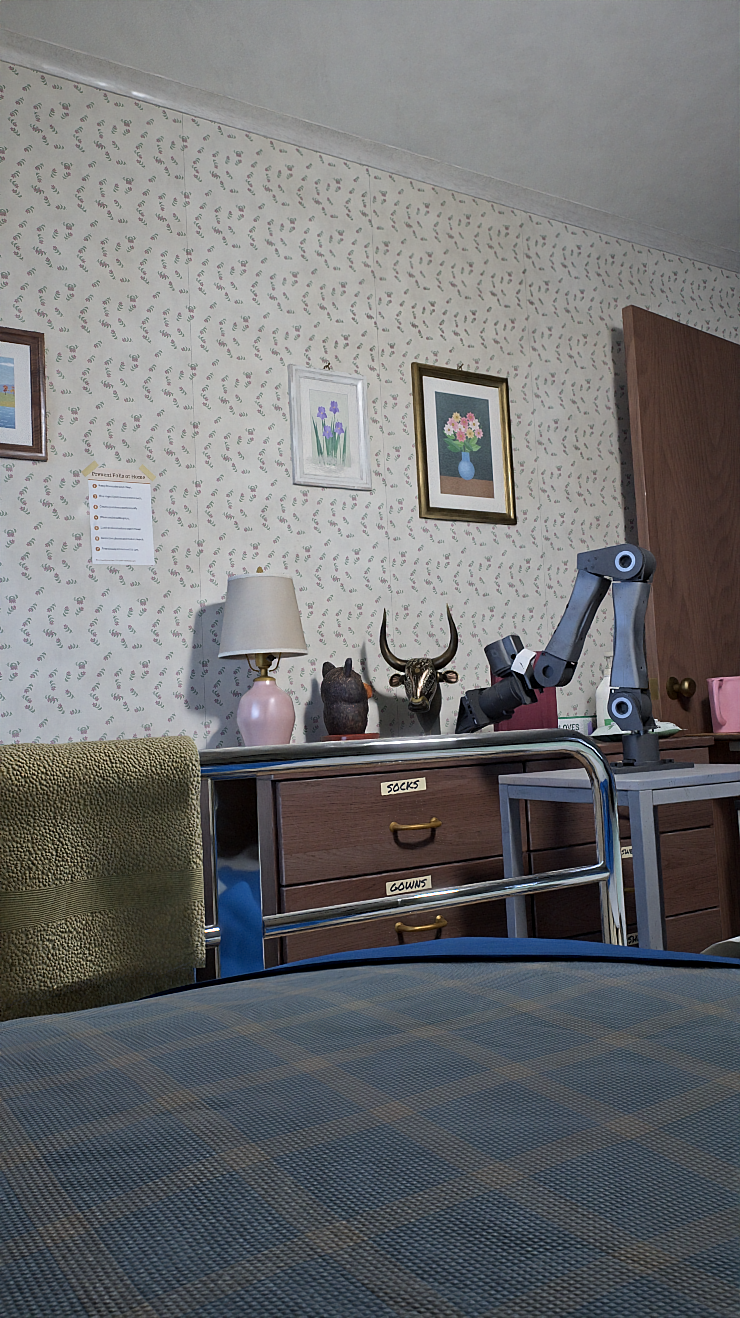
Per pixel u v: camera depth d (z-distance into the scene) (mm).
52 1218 172
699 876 2338
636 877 1523
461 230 2748
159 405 2244
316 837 1831
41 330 2121
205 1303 142
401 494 2563
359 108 2429
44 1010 642
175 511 2240
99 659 2121
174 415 2260
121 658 2146
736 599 2984
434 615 2582
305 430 2425
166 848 651
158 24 2107
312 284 2482
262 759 704
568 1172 175
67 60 2181
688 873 2320
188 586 2240
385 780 1918
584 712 2820
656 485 2775
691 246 3209
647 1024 249
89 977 620
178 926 648
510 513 2730
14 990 590
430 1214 163
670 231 3129
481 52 2247
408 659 2528
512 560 2734
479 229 2782
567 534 2848
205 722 2232
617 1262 146
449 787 1994
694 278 3238
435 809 1972
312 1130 197
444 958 350
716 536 2946
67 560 2105
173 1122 203
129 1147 195
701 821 2358
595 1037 243
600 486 2934
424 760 779
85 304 2176
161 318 2265
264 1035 256
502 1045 239
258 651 2051
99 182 2218
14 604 2041
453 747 790
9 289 2094
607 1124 195
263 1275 147
